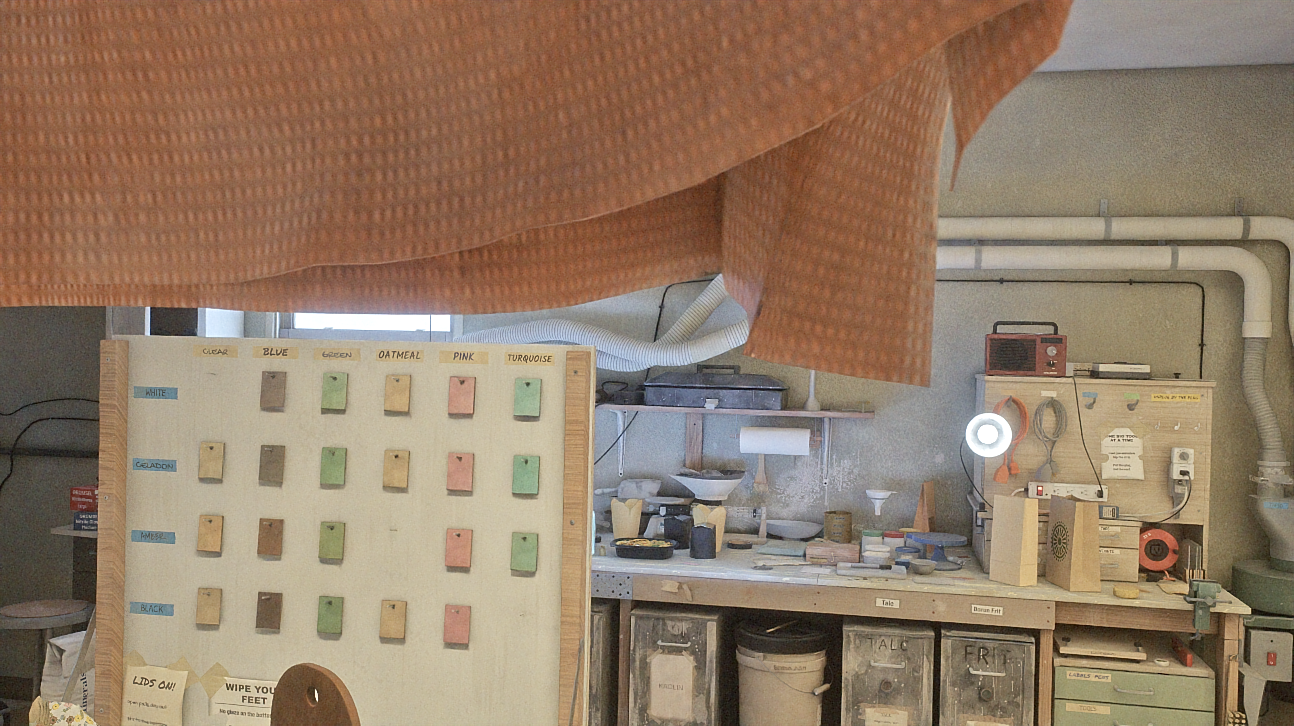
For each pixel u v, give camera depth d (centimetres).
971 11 15.7
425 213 21.1
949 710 363.9
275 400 228.5
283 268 21.3
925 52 16.2
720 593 379.6
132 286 27.7
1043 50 16.6
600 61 20.6
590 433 217.0
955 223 431.4
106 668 234.1
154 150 22.6
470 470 220.6
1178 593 363.5
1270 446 392.6
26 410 526.6
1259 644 372.0
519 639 220.0
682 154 19.5
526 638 219.7
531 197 20.4
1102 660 367.0
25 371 526.4
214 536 231.8
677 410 438.1
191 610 234.3
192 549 234.0
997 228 428.2
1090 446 392.9
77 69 22.7
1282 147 417.8
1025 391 396.9
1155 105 426.3
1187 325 425.1
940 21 16.0
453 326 491.3
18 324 526.7
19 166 23.0
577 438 213.2
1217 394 423.4
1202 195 423.5
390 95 21.8
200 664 234.0
